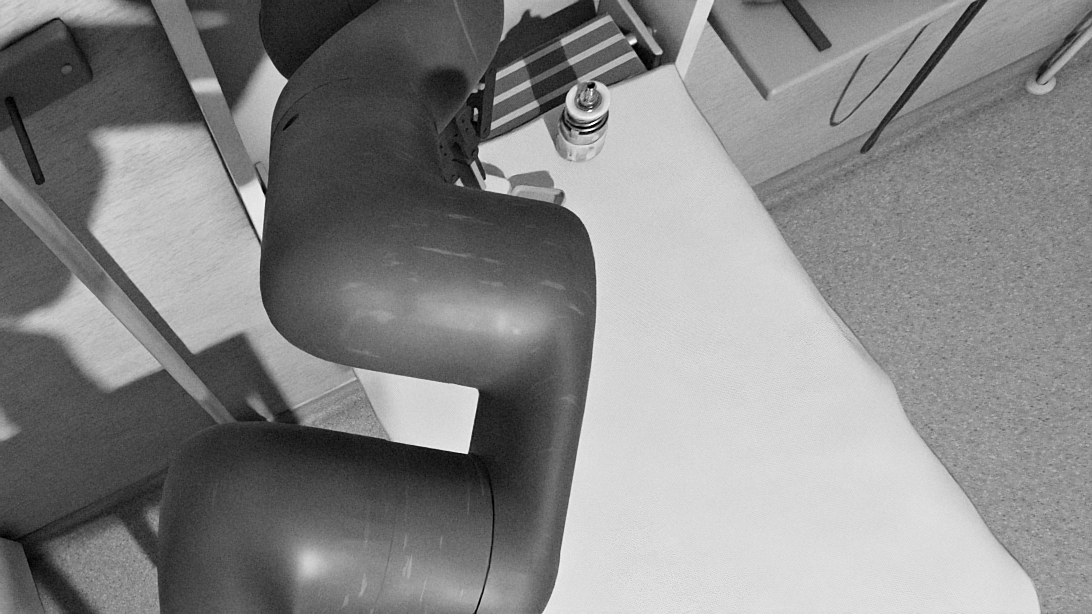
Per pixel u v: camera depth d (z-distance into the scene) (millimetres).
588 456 773
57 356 1170
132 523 1810
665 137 814
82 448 1484
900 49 1287
